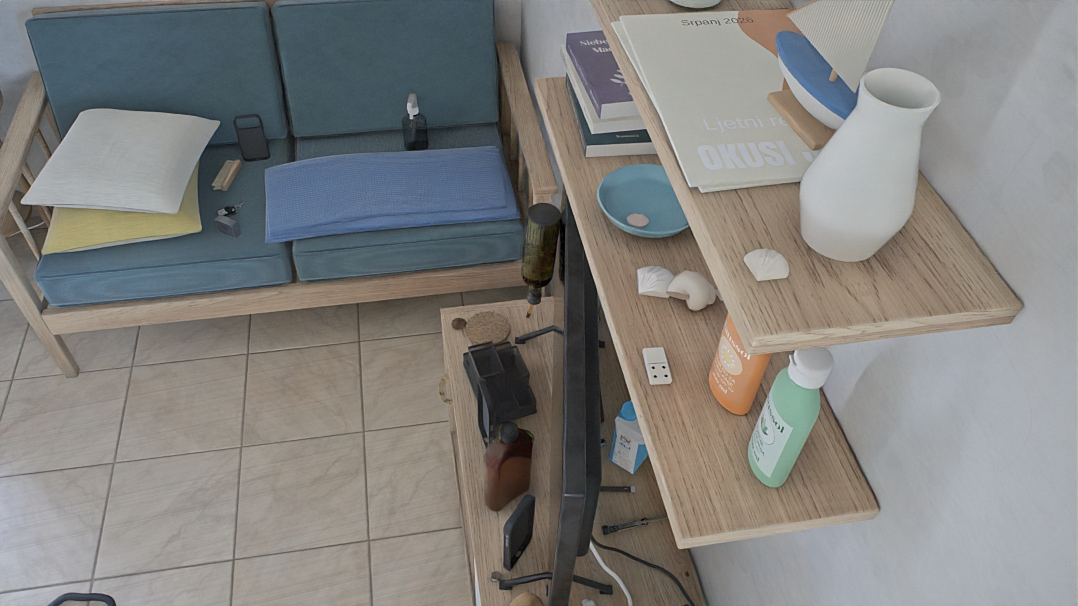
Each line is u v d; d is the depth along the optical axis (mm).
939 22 661
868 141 554
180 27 2316
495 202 2340
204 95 2414
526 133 2321
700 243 653
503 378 1597
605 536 1471
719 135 710
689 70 778
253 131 2419
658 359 927
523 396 1665
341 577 2046
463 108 2566
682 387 912
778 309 586
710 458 852
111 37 2298
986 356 648
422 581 2045
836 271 614
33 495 2168
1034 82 570
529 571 1423
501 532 1470
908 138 548
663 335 962
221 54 2369
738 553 1235
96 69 2330
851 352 850
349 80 2465
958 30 640
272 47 2414
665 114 728
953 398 694
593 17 1744
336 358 2506
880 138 549
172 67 2362
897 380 773
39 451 2257
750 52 803
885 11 600
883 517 823
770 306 588
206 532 2114
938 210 665
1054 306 574
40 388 2397
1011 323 617
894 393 781
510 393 1641
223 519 2140
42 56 2291
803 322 579
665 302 997
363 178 2388
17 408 2348
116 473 2219
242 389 2418
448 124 2585
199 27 2325
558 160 1193
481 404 1569
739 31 829
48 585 2011
